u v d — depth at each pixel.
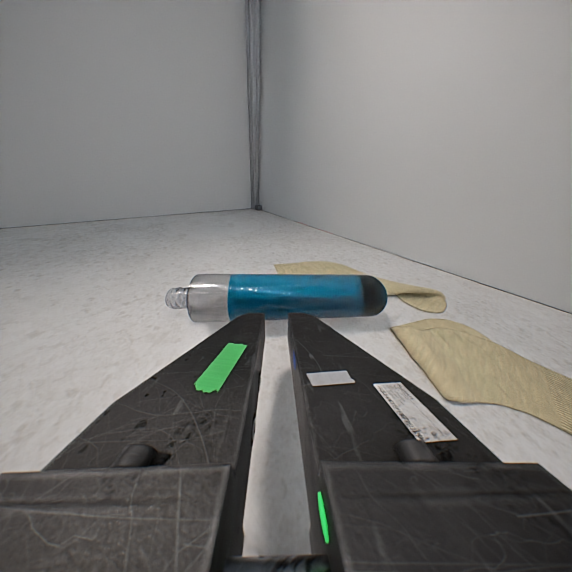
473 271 0.266
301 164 0.377
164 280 0.207
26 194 0.281
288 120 0.346
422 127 0.225
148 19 0.239
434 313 0.197
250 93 0.357
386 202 0.300
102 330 0.143
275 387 0.117
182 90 0.303
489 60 0.171
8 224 0.291
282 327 0.162
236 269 0.242
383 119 0.247
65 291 0.178
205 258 0.261
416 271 0.283
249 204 0.559
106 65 0.244
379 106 0.243
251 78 0.336
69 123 0.259
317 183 0.374
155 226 0.357
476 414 0.114
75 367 0.118
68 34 0.215
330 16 0.231
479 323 0.189
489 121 0.189
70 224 0.329
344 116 0.278
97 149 0.292
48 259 0.224
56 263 0.218
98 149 0.293
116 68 0.250
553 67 0.153
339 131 0.294
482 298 0.231
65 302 0.165
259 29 0.296
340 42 0.237
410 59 0.204
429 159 0.236
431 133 0.222
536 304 0.230
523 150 0.183
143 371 0.119
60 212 0.318
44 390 0.105
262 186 0.503
